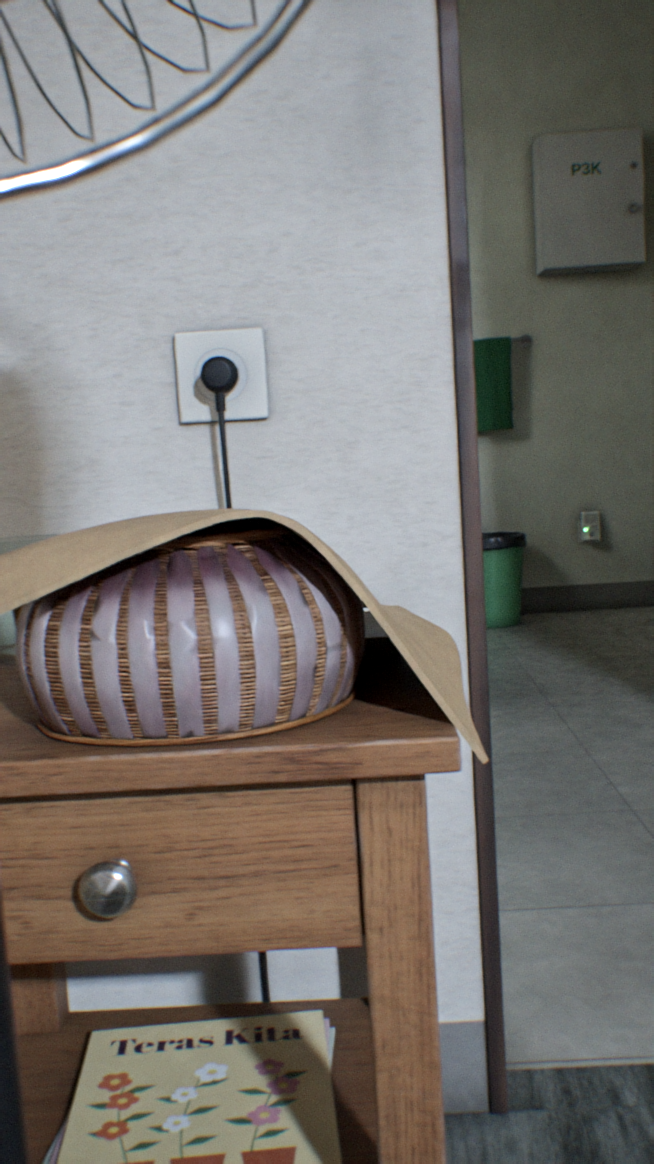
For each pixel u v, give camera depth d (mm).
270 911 680
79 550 671
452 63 1015
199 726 654
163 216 1043
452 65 1015
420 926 675
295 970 1134
